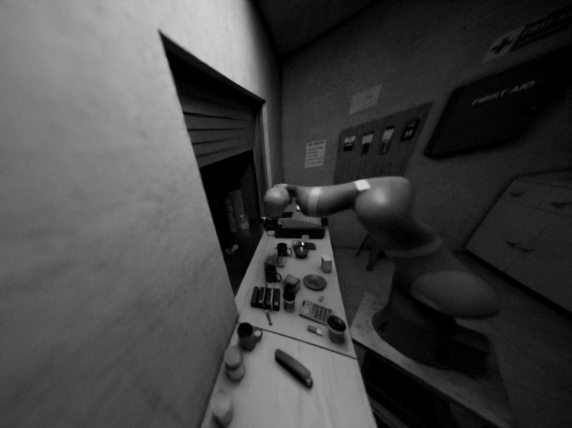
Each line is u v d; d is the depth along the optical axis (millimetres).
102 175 321
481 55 1558
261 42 1241
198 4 593
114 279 342
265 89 1398
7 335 241
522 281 1721
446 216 2051
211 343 691
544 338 1477
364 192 610
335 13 1499
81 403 314
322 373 683
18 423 261
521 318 1584
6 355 243
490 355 813
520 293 1744
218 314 740
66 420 301
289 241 1521
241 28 913
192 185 557
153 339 431
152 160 416
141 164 390
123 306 360
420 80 1666
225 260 1471
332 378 667
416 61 1632
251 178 1903
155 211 425
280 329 851
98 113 320
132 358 385
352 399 620
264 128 1526
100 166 318
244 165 1860
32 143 253
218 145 978
